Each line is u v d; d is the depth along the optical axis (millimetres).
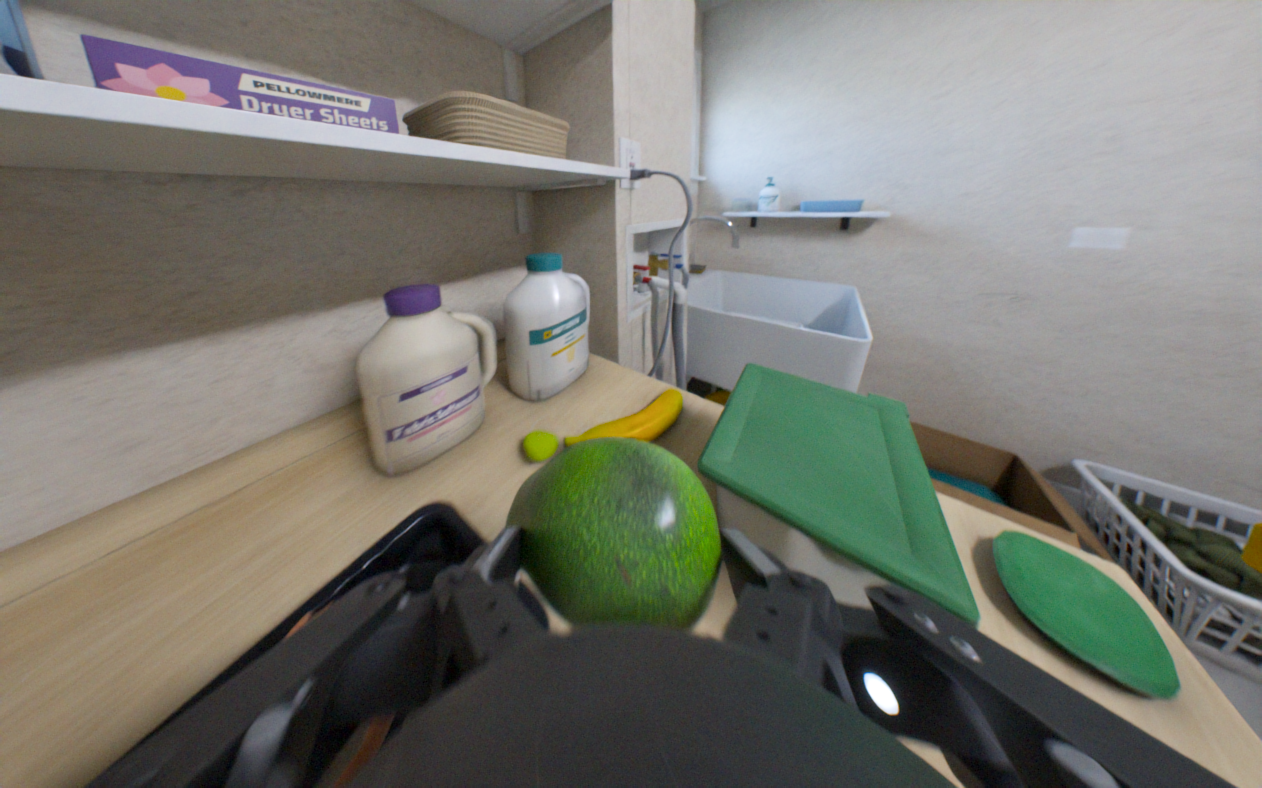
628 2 477
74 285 255
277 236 347
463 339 327
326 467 310
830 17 1040
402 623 67
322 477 298
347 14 379
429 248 482
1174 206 706
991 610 190
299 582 214
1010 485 873
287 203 351
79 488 264
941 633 55
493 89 547
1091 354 809
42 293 244
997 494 880
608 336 557
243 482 295
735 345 824
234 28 310
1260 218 648
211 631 190
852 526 160
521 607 58
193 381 308
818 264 1173
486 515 257
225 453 330
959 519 244
